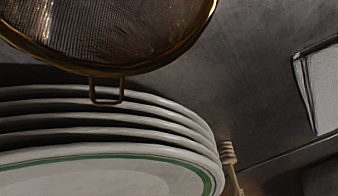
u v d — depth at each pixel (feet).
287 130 1.249
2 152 0.503
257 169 1.536
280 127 1.204
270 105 1.034
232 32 0.700
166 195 0.974
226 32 0.694
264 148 1.335
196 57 0.732
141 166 0.730
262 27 0.715
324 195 1.648
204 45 0.707
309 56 0.830
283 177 1.790
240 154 1.309
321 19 0.755
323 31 0.795
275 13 0.692
